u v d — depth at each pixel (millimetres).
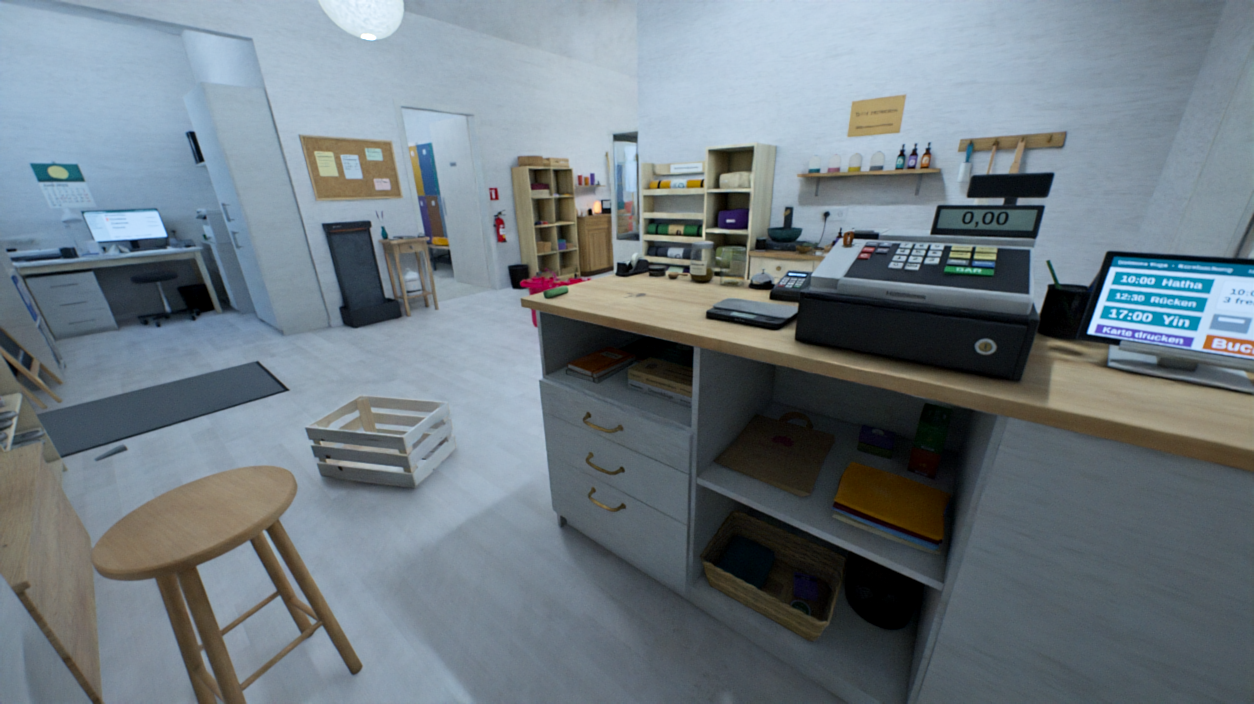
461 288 5853
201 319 4662
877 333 780
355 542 1605
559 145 6036
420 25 4356
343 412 2069
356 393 2817
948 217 884
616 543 1412
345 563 1514
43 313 3962
